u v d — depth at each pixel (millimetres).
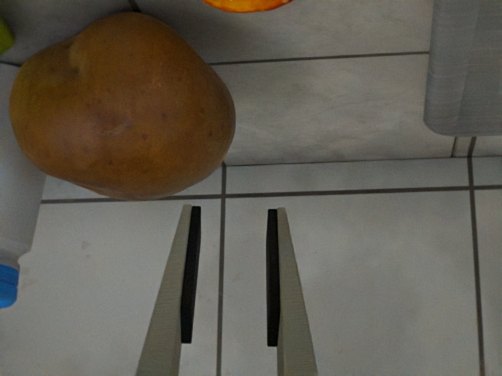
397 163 494
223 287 486
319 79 392
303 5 327
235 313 480
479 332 455
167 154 312
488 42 348
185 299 149
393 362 457
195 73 314
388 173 493
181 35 353
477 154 485
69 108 305
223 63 378
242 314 479
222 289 486
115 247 505
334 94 408
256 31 348
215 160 332
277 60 374
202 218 502
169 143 310
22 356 492
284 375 130
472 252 470
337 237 485
